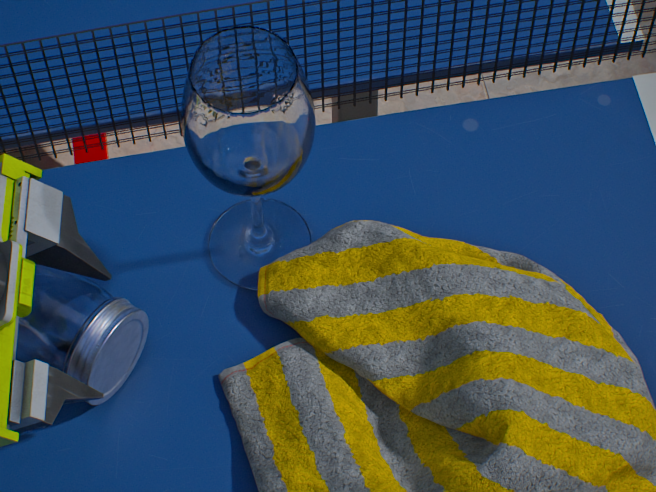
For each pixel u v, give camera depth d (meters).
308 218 1.131
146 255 1.118
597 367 1.017
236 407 1.053
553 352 1.017
